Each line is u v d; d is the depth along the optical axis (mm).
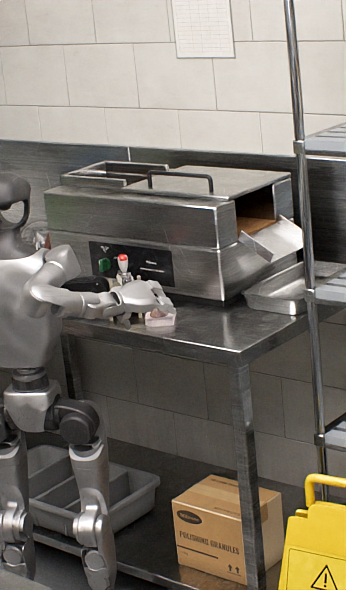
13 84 4078
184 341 2931
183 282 3192
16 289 2967
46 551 3838
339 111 3281
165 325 3051
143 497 3619
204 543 3260
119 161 3838
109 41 3742
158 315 3055
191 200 3143
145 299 2939
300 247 3192
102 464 3170
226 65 3480
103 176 3606
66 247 2949
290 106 3380
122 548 3468
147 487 3605
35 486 3786
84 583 3626
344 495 3671
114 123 3831
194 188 3213
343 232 3367
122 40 3706
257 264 3214
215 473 3873
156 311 3062
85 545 3192
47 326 2995
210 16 3459
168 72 3627
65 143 3972
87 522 3175
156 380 4053
